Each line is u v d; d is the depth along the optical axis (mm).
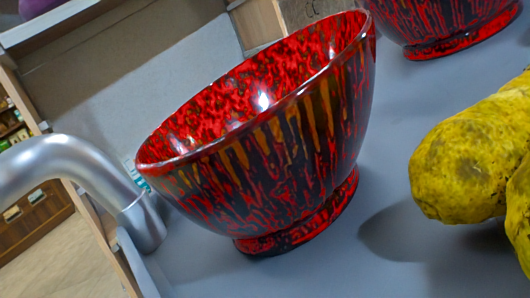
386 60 293
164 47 1446
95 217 1201
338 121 127
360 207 158
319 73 117
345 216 158
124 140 1388
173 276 194
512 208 86
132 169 1158
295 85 225
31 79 1218
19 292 3231
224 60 1590
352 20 178
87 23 1296
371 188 165
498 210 102
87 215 1029
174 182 130
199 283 176
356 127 138
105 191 217
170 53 1461
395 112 213
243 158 118
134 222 226
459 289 105
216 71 1573
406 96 222
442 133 107
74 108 1291
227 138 115
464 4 210
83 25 1290
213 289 166
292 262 152
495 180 97
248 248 168
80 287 2630
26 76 1211
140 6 1388
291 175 126
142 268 166
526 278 99
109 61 1342
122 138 1384
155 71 1433
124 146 1390
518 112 101
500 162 97
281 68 228
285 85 228
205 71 1545
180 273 192
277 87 231
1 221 4157
